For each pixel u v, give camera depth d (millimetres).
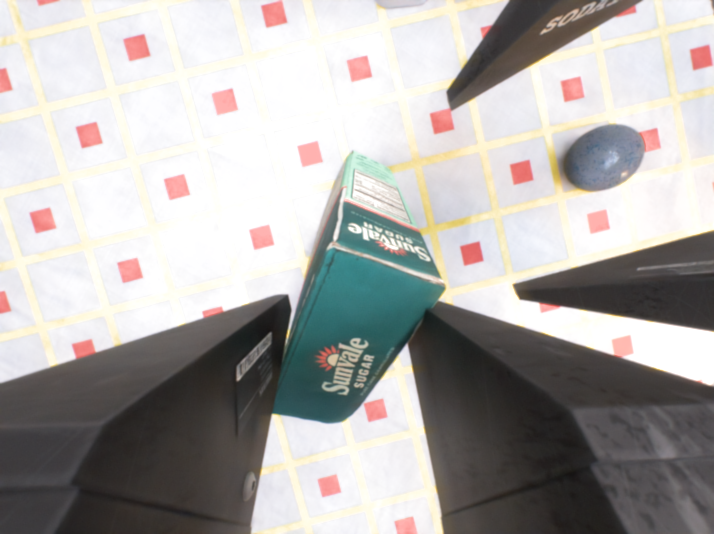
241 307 88
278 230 350
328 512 373
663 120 354
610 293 93
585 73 348
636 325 368
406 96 344
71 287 348
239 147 343
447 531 69
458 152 350
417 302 83
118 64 334
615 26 346
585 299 101
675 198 360
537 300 116
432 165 350
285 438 366
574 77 348
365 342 92
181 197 345
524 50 97
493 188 353
